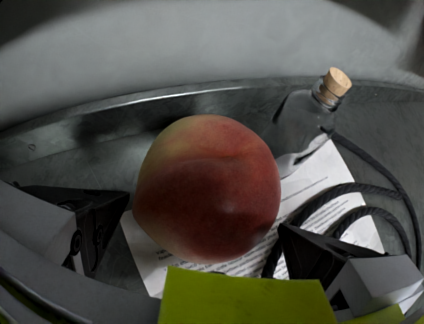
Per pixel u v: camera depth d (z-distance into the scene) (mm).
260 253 159
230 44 142
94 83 130
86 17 86
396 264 60
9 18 50
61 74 110
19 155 135
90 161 162
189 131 109
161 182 95
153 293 132
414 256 184
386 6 118
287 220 174
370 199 203
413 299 53
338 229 170
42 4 61
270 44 152
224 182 94
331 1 118
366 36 160
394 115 294
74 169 157
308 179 195
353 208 193
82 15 83
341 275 63
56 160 156
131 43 115
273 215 108
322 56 179
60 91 121
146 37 116
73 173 155
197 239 93
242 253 106
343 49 174
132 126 169
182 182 92
